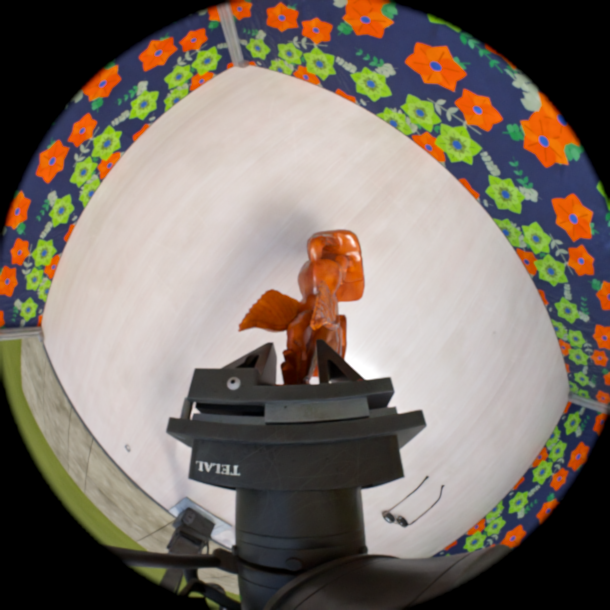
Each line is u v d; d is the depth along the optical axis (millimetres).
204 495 419
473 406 429
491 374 431
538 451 434
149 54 160
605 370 189
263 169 426
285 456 71
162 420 420
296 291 426
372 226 428
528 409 433
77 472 1252
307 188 427
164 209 423
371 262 428
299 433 74
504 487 431
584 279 229
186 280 423
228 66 413
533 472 388
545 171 190
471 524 429
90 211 419
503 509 375
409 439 85
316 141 428
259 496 62
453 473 428
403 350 428
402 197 430
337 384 89
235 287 424
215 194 425
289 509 57
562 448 317
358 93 386
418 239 430
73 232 417
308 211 427
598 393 229
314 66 354
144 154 422
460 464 428
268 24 215
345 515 59
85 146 260
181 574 159
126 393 418
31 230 225
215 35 238
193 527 344
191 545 266
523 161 225
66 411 1268
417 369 428
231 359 423
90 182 374
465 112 245
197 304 423
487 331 431
